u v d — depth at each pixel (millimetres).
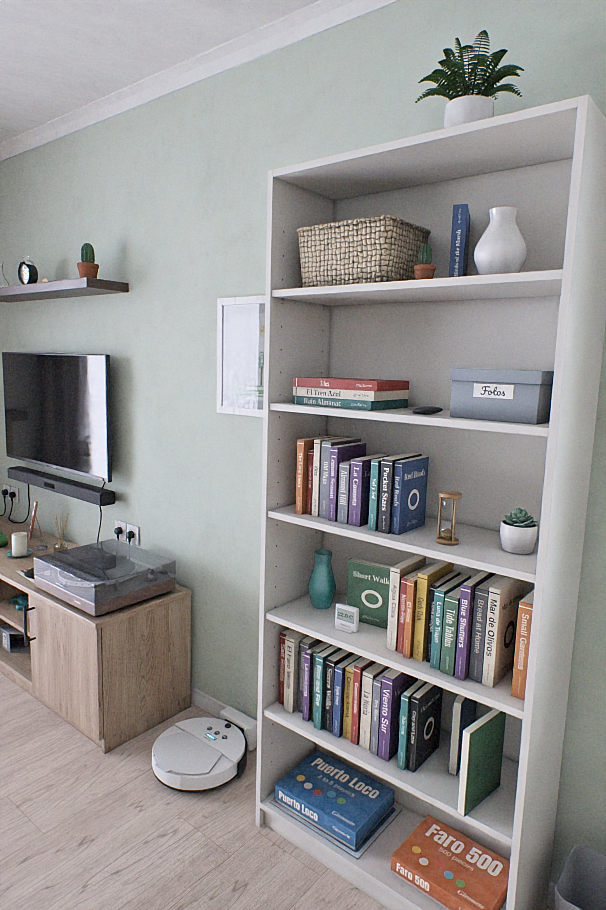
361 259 1479
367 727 1628
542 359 1465
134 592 2222
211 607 2406
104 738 2179
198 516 2403
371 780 1872
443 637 1438
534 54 1447
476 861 1587
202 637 2460
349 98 1781
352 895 1637
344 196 1751
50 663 2344
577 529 1401
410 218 1651
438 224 1601
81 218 2721
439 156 1394
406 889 1560
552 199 1415
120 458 2707
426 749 1592
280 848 1788
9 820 1865
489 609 1372
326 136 1846
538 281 1204
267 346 1652
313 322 1788
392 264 1456
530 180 1443
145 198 2422
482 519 1602
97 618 2127
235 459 2237
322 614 1765
